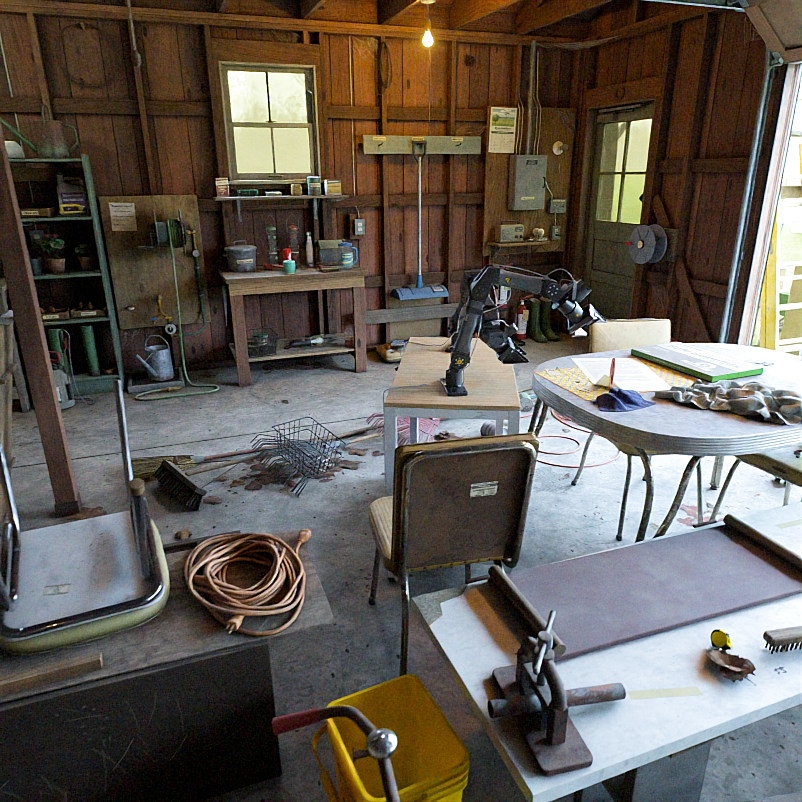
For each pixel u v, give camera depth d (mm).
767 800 1292
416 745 1565
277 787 1657
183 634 1562
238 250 4724
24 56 4235
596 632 1526
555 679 1207
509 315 6202
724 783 1656
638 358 2704
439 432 3826
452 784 1304
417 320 5861
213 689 1527
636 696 1359
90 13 4212
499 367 2610
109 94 4469
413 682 1523
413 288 5560
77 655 1498
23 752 1403
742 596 1650
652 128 4866
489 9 4502
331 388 4737
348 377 4989
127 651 1508
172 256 4562
